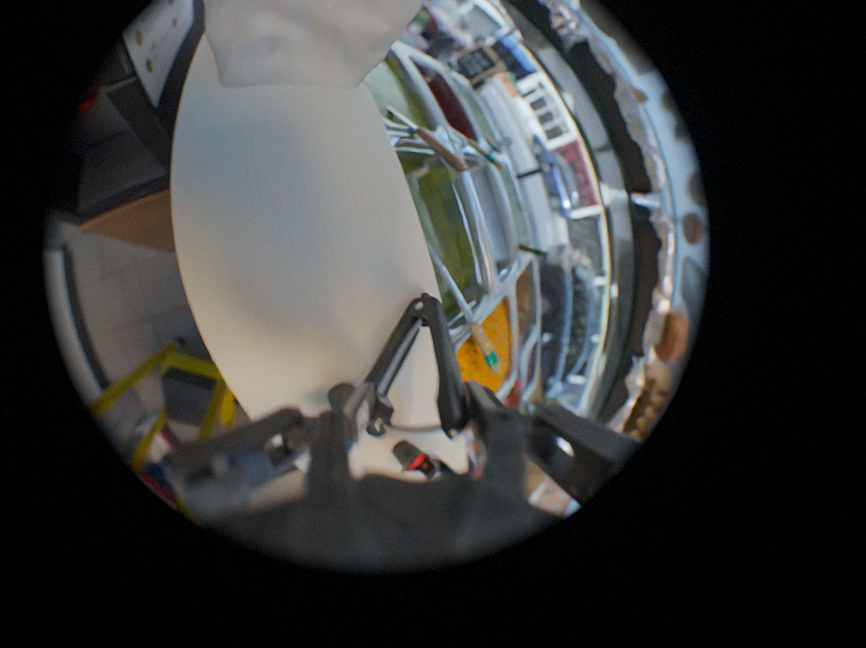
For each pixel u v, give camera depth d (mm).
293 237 127
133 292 445
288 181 129
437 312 136
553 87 220
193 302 84
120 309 376
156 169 193
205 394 385
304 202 134
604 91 72
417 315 147
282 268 120
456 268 345
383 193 171
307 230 133
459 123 417
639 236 91
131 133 136
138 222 236
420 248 185
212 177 99
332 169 148
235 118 108
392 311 160
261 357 102
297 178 133
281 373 106
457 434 54
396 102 288
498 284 325
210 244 96
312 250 133
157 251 559
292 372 110
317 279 132
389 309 158
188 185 89
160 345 486
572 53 77
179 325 575
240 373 91
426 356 173
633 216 96
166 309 549
